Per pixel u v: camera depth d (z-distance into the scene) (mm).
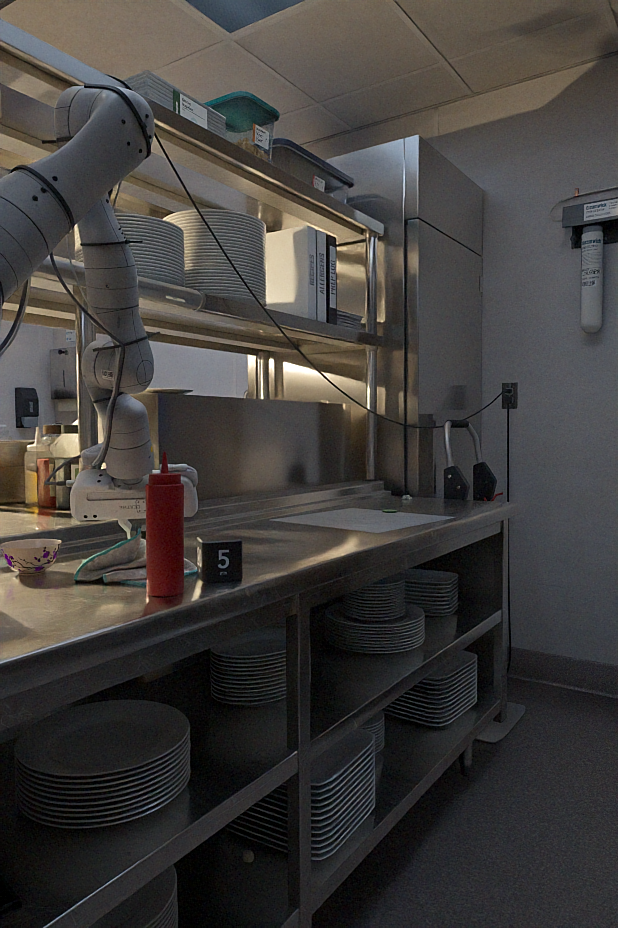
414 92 2953
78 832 971
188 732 1072
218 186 2075
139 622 858
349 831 1422
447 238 2646
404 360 2484
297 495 2003
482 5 2350
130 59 2677
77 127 813
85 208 800
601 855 1739
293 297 2141
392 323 2497
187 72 2777
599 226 2645
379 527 1644
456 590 2127
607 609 2773
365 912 1539
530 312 2890
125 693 1486
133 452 1023
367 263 2454
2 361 4422
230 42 2557
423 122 3120
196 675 1593
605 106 2689
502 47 2610
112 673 861
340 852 1392
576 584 2837
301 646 1207
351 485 2305
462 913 1534
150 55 2649
